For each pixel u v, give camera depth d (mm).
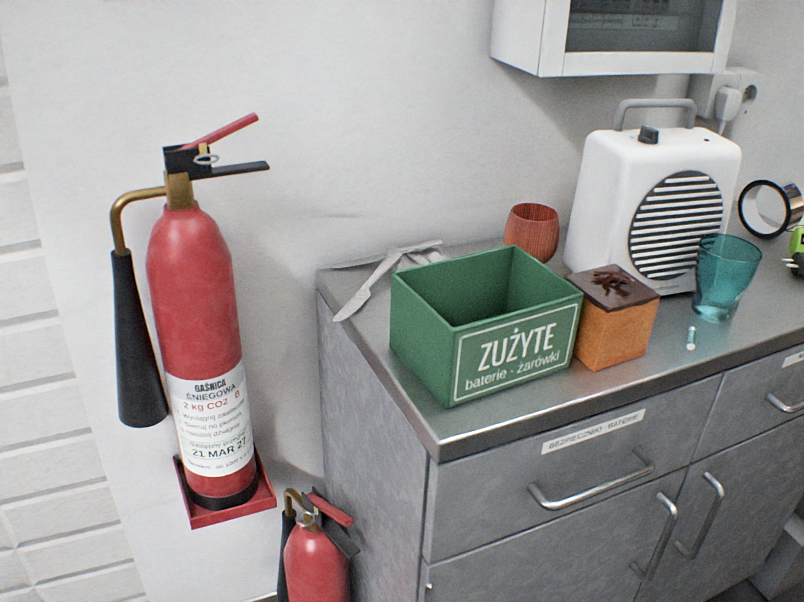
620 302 759
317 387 1091
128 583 1140
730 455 992
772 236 1106
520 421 720
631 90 1049
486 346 707
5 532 976
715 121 1161
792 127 1261
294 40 799
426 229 1024
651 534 1011
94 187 786
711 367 832
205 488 948
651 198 839
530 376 768
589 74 847
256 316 977
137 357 820
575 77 993
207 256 772
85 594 1112
